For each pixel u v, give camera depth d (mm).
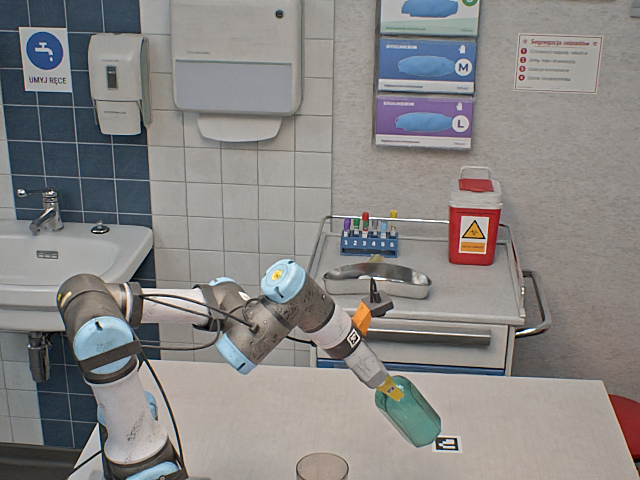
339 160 2517
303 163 2522
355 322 1381
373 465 1654
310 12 2369
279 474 1627
